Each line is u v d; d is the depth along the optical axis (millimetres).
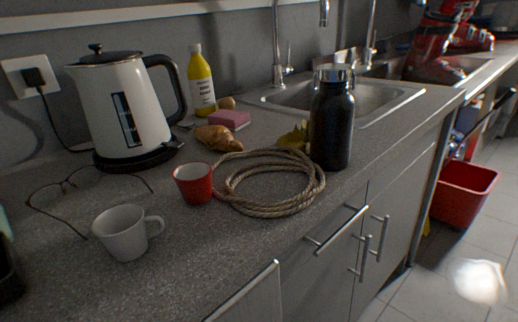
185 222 434
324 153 510
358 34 1495
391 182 798
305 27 1203
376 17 1563
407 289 1280
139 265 367
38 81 628
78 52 688
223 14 921
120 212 391
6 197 539
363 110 1037
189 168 484
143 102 559
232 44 981
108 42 725
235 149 604
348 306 898
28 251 406
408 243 1225
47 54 649
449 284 1285
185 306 311
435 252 1445
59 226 450
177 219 442
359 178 525
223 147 610
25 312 321
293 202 451
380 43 1617
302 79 1133
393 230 979
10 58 609
